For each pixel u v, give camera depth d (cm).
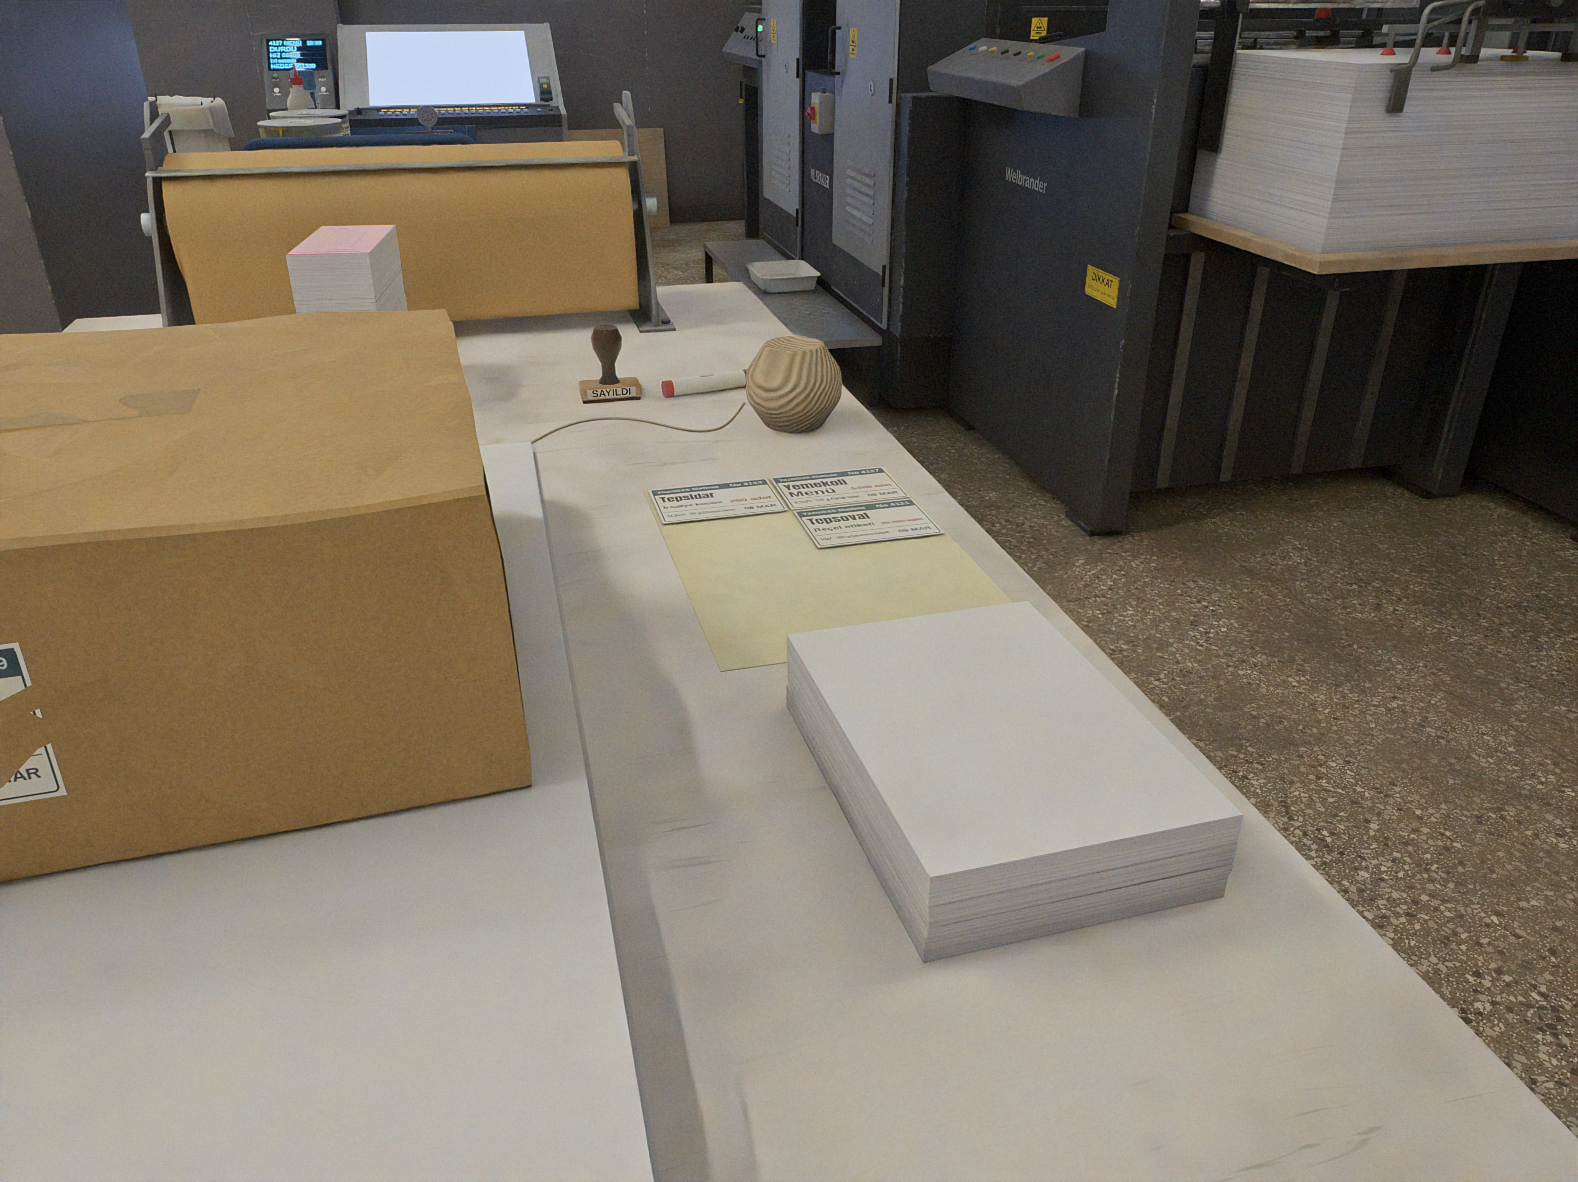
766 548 87.3
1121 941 51.6
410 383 58.6
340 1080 39.0
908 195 359.1
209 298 130.9
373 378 59.3
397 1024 41.1
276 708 47.7
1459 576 284.8
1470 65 228.8
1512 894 185.4
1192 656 250.9
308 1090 38.7
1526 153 240.6
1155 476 315.6
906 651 64.5
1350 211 236.7
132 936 44.9
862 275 400.9
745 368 128.3
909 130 350.6
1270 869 55.8
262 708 47.5
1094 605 271.4
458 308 137.6
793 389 106.1
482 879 47.8
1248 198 259.6
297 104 323.8
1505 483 318.3
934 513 93.3
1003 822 51.3
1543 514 318.1
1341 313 307.8
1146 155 260.9
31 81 192.2
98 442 51.1
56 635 43.9
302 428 52.5
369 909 46.2
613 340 115.2
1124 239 273.7
